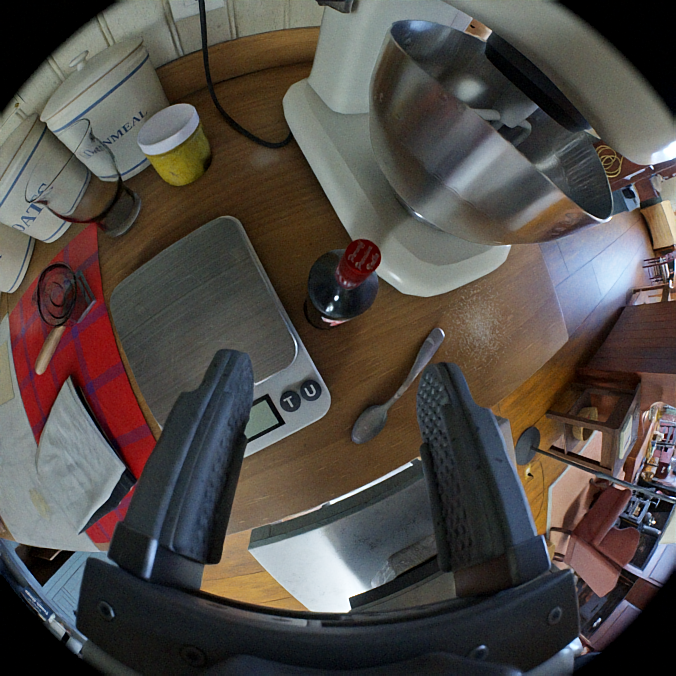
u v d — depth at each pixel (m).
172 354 0.205
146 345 0.201
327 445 0.249
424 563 0.267
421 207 0.162
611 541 0.732
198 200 0.233
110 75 0.064
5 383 0.164
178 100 0.222
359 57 0.136
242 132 0.235
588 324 1.485
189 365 0.208
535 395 1.355
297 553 0.287
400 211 0.224
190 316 0.209
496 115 0.105
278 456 0.242
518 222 0.113
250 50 0.188
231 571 1.058
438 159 0.106
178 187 0.228
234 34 0.149
